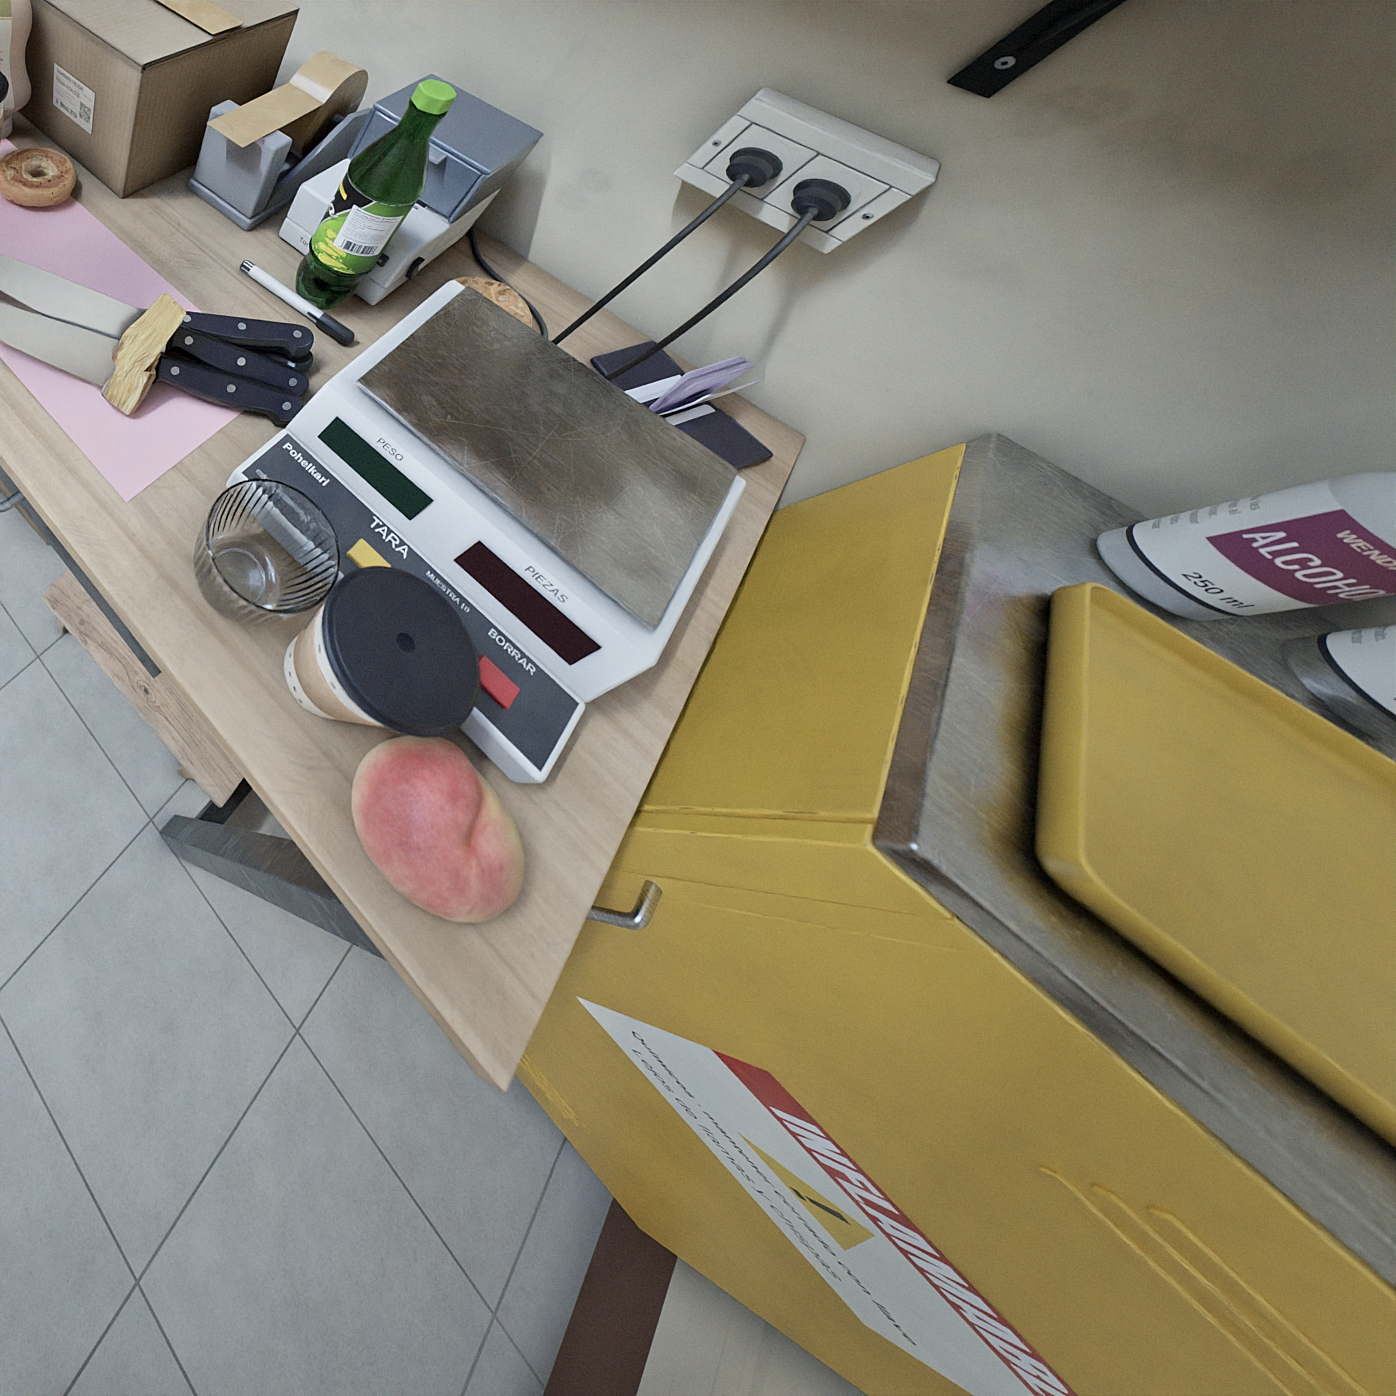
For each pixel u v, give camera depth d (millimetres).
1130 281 400
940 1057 344
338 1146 837
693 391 537
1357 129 326
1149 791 325
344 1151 835
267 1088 863
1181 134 364
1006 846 306
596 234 623
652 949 491
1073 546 417
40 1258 760
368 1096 868
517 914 341
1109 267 404
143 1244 773
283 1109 853
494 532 395
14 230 632
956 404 487
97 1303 744
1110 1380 360
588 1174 844
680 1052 527
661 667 430
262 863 581
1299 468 386
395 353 460
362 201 488
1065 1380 384
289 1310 755
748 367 536
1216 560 370
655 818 434
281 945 954
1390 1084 263
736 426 560
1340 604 398
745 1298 646
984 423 480
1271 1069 265
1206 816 320
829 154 448
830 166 450
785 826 359
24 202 638
